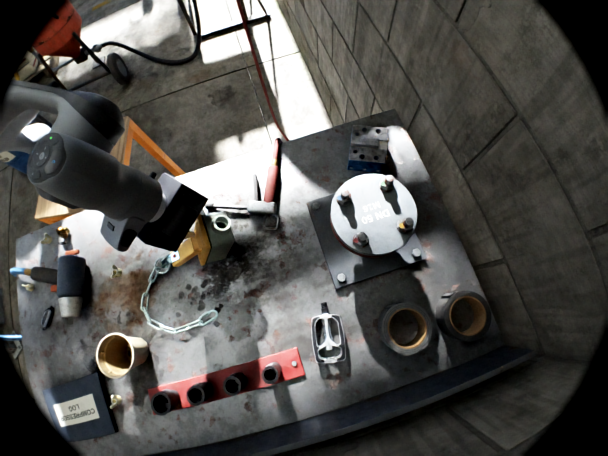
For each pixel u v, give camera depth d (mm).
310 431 494
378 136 680
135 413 582
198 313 640
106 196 365
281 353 596
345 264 637
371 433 510
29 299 677
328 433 466
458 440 382
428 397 472
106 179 357
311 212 678
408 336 594
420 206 675
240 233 688
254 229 688
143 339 630
